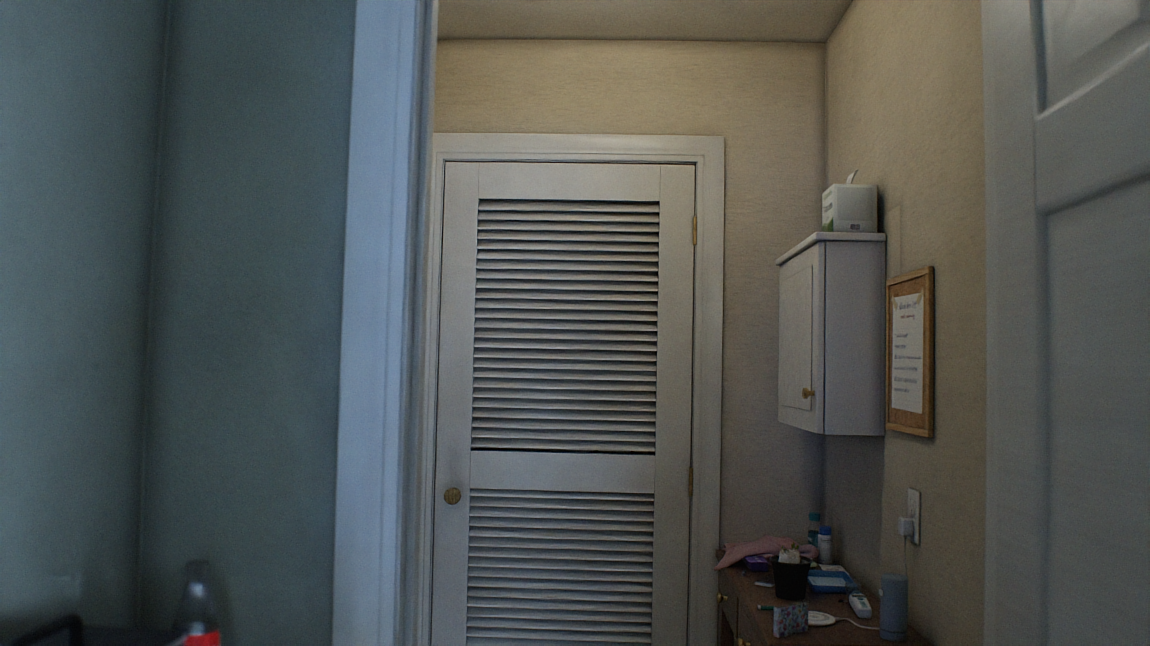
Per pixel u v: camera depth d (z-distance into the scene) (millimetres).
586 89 2732
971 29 1563
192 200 1198
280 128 1199
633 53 2732
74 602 1022
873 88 2187
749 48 2719
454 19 2597
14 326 912
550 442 2690
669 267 2689
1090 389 908
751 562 2299
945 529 1649
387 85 1185
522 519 2683
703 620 2611
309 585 1161
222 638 1161
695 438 2648
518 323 2711
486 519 2684
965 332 1579
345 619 1142
